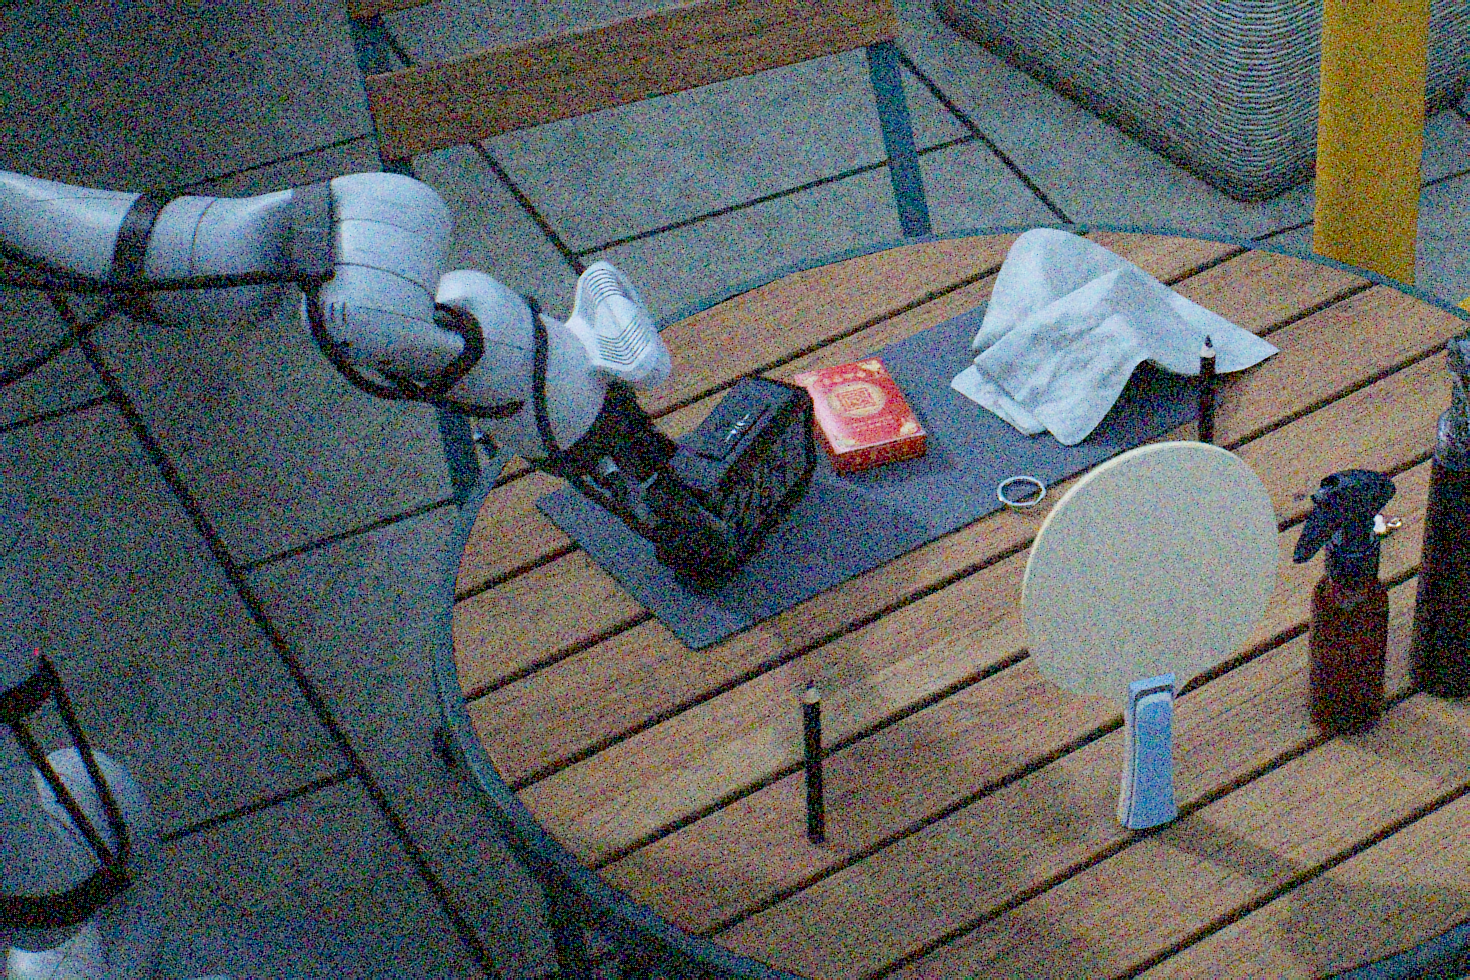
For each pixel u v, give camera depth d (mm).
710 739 2472
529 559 2607
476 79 3151
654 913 2353
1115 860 2394
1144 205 4274
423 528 3811
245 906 3401
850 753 2465
